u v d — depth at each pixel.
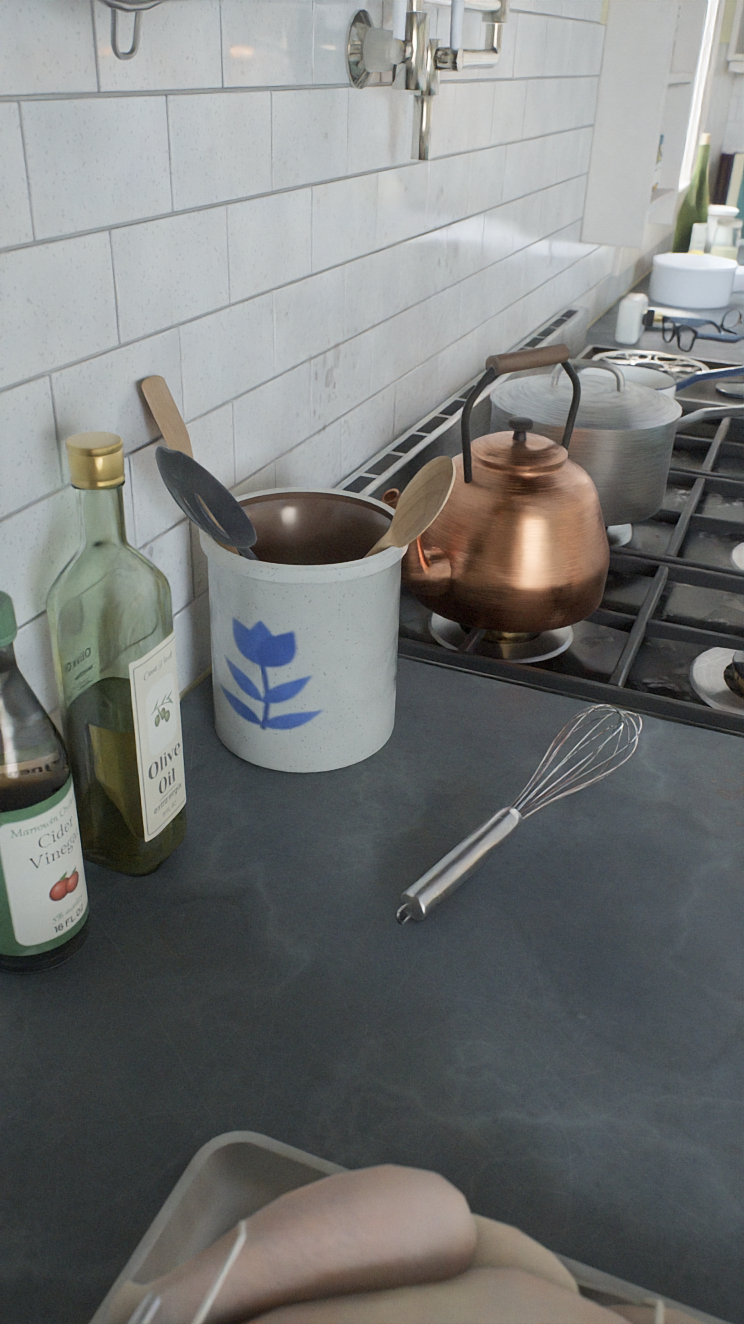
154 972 0.641
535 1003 0.630
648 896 0.713
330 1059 0.590
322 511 0.860
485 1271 0.390
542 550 0.973
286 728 0.798
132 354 0.743
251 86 0.811
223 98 0.779
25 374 0.645
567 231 1.862
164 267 0.756
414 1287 0.380
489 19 1.124
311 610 0.750
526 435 1.022
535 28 1.439
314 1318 0.368
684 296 2.390
